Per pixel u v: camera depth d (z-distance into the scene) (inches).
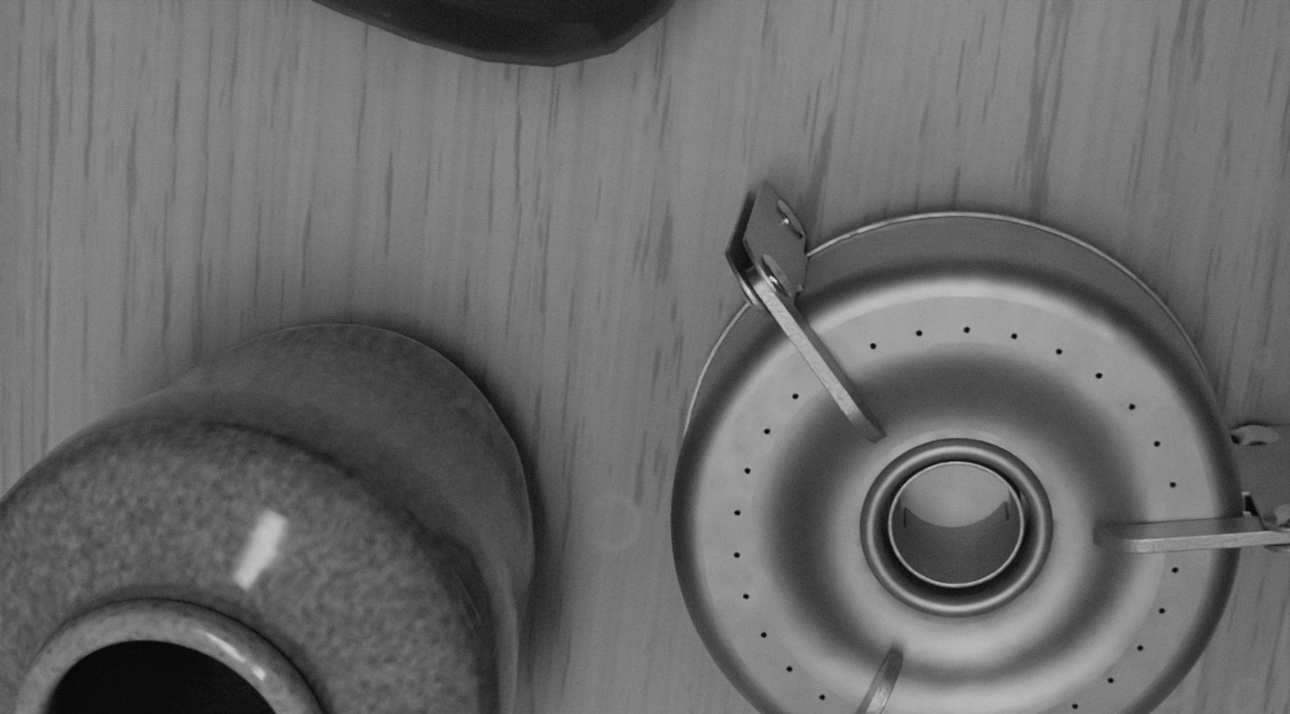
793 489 11.19
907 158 11.93
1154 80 11.63
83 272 12.72
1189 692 12.68
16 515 10.20
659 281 12.31
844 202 12.04
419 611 10.05
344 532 9.97
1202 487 10.87
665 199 12.16
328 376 11.35
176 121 12.37
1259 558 12.38
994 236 11.20
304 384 11.06
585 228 12.27
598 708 13.18
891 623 11.49
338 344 11.90
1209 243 11.86
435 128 12.20
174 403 10.45
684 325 12.37
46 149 12.51
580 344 12.48
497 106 12.12
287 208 12.45
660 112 12.02
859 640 11.47
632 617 12.96
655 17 10.53
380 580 9.99
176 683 12.50
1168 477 10.87
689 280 12.29
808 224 12.11
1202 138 11.69
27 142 12.52
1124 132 11.73
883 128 11.89
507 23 10.17
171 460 10.00
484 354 12.57
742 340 11.18
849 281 10.86
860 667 11.44
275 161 12.37
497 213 12.30
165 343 12.79
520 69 12.04
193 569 9.89
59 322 12.84
